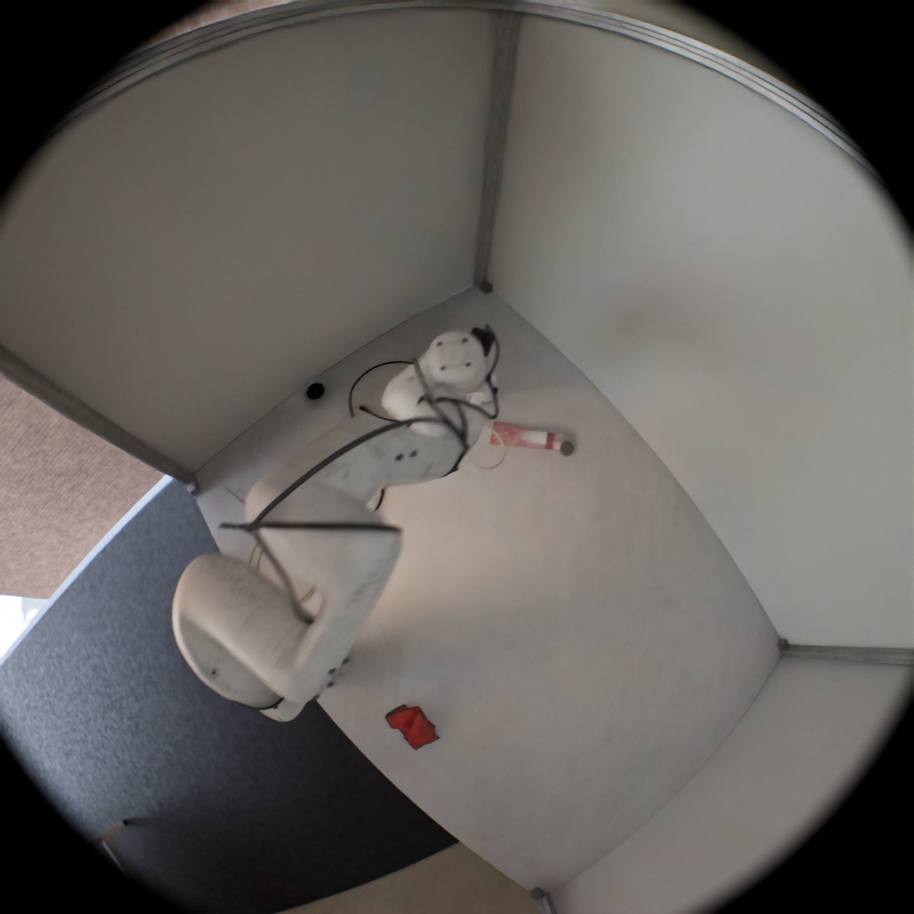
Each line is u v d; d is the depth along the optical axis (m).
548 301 0.898
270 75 0.261
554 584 0.799
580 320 0.847
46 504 3.130
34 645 1.278
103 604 1.464
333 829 1.154
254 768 1.251
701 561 0.810
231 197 0.401
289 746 1.318
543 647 0.751
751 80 0.167
